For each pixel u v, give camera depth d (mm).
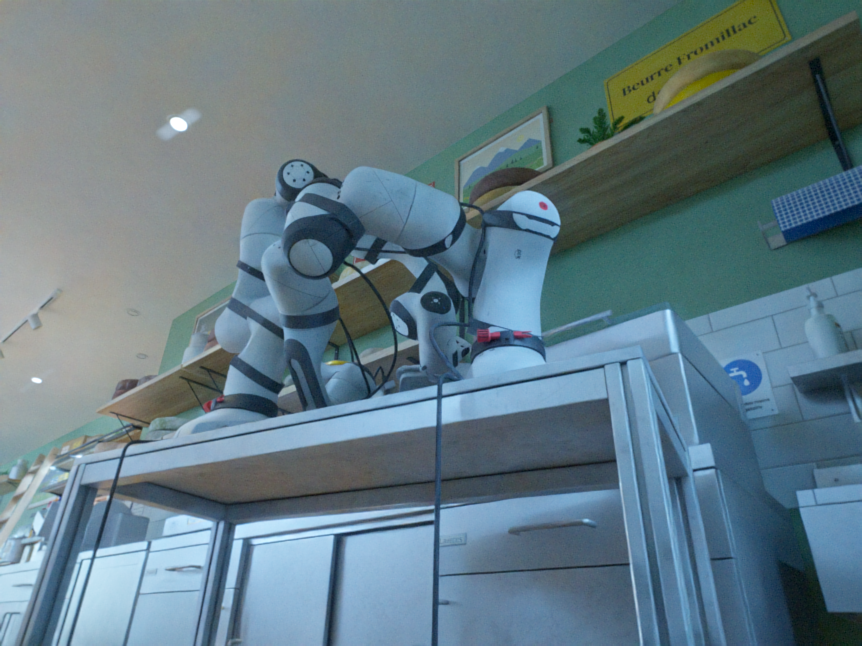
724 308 1624
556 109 2425
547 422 777
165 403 3593
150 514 3473
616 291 1883
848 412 1331
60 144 2930
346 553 1465
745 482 1064
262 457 837
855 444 1299
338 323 2628
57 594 957
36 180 3168
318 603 1434
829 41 1360
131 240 3617
